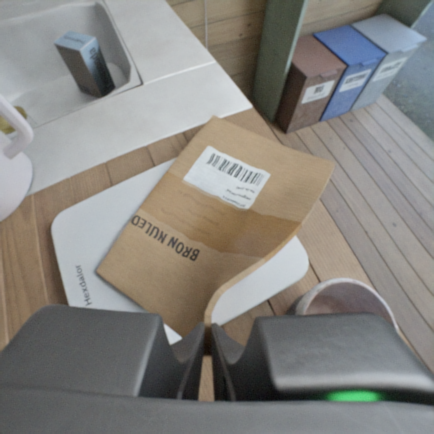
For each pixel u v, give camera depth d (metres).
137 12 0.435
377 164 1.282
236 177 0.236
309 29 1.193
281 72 1.114
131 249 0.216
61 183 0.274
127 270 0.208
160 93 0.327
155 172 0.252
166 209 0.230
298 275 0.204
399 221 1.138
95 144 0.295
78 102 0.544
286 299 0.213
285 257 0.211
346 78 1.125
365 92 1.315
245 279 0.205
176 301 0.185
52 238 0.247
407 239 1.097
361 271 0.218
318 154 1.321
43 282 0.228
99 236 0.226
